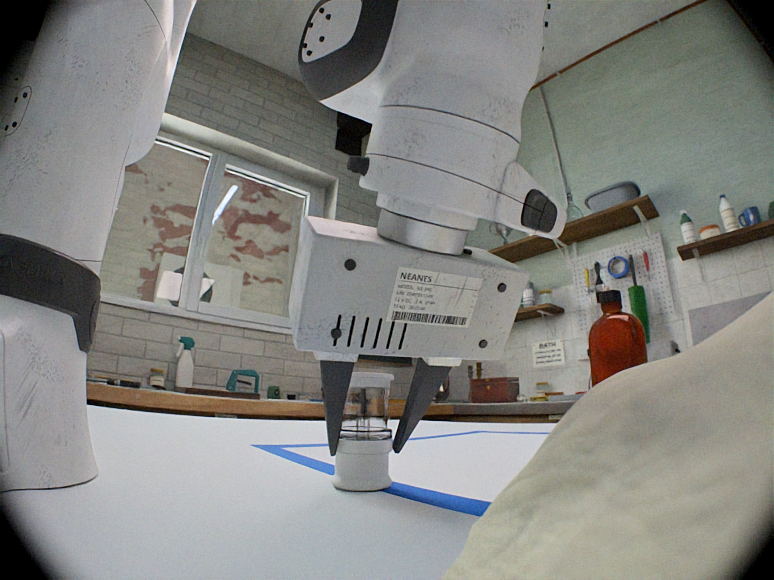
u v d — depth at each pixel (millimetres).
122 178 236
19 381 134
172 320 1576
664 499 65
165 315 1558
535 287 2122
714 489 55
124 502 154
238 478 262
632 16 1651
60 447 153
